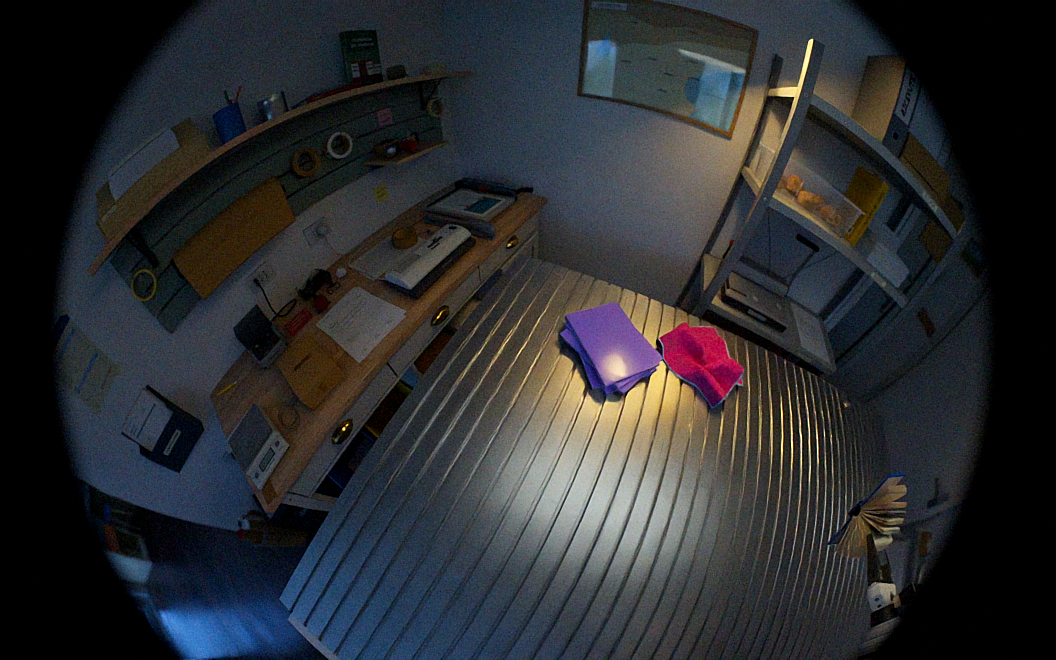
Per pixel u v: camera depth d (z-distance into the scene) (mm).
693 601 327
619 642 294
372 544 412
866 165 349
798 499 422
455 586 378
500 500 495
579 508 484
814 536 337
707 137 736
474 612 352
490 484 518
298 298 871
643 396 651
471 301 1426
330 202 856
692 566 382
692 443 557
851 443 470
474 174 1416
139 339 279
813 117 399
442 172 1347
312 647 543
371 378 705
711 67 516
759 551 364
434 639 298
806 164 548
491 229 1028
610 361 648
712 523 433
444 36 786
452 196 1268
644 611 333
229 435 511
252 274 659
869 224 395
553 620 344
